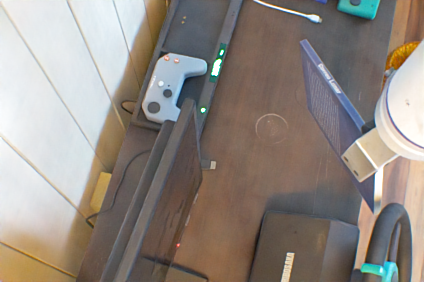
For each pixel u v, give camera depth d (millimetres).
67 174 938
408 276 938
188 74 1082
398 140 563
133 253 603
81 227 1094
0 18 607
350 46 1137
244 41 1140
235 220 1011
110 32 981
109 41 987
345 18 1160
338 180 1039
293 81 1109
